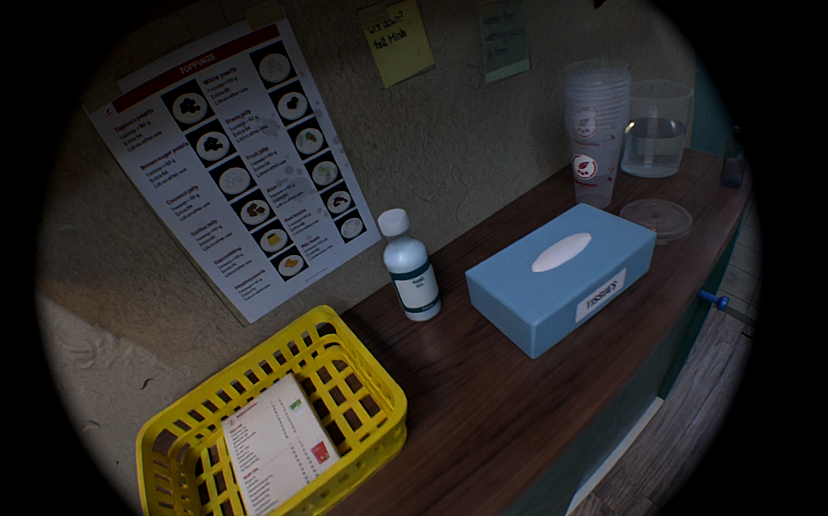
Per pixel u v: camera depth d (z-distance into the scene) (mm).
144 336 340
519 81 482
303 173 367
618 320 334
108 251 290
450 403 321
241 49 286
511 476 253
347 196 408
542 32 467
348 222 423
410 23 359
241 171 332
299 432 315
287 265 402
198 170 309
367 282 483
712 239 372
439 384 341
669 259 373
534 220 517
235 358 414
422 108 415
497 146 511
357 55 345
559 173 610
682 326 618
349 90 357
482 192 534
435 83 410
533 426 280
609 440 678
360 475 273
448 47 398
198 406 340
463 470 268
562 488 474
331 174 385
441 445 291
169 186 300
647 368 551
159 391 373
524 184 584
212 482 312
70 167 245
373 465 279
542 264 346
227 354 405
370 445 241
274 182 354
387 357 389
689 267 354
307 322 384
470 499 248
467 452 279
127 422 362
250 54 291
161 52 252
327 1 306
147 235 306
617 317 338
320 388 376
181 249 330
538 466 252
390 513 256
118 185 275
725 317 1119
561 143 596
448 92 425
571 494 592
